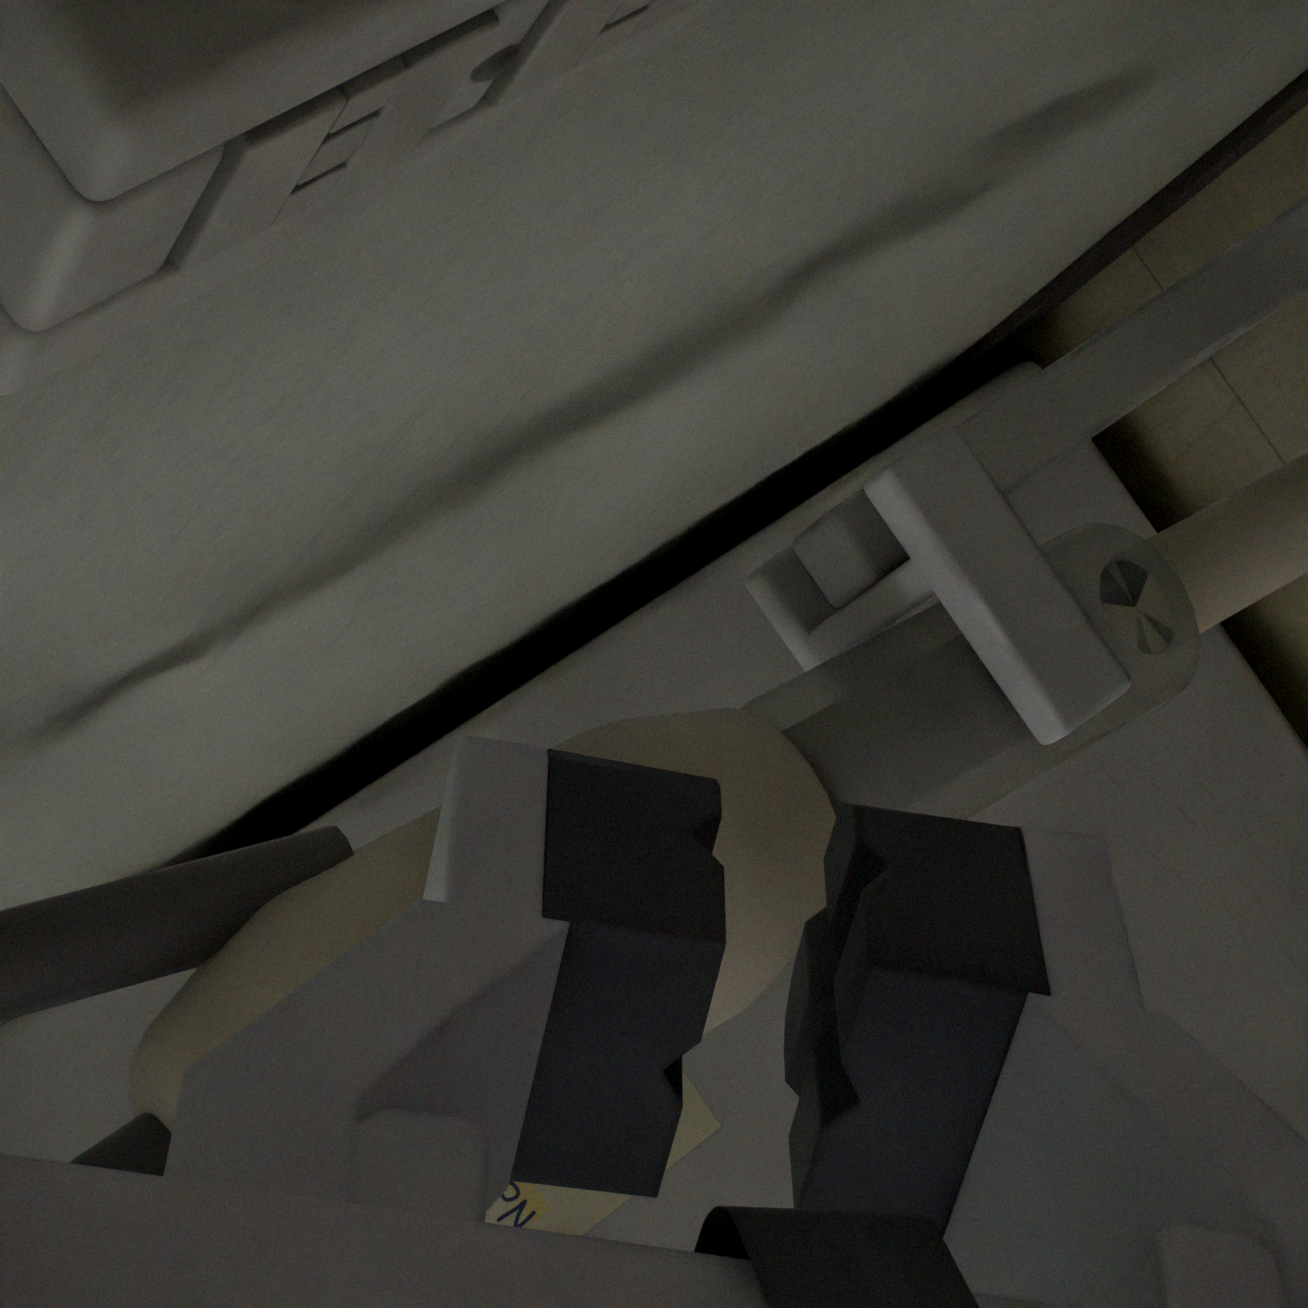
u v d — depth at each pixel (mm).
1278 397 1614
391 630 1094
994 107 827
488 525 981
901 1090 154
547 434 863
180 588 698
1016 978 151
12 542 532
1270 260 941
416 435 711
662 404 979
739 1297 116
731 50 535
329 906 743
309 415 600
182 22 282
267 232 342
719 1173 1458
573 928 148
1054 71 838
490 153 489
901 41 637
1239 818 1639
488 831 153
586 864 152
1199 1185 141
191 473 578
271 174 316
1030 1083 151
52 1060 1351
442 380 663
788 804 793
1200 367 1649
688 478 1304
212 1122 129
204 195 316
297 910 744
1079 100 939
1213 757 1644
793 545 874
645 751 785
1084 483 1666
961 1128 156
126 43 280
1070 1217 150
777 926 786
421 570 978
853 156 745
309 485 679
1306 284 944
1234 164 1550
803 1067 167
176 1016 737
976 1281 157
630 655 1525
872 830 160
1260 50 1166
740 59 547
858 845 159
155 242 316
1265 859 1637
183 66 281
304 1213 115
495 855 151
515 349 687
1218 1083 147
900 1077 154
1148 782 1623
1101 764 1615
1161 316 918
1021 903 157
